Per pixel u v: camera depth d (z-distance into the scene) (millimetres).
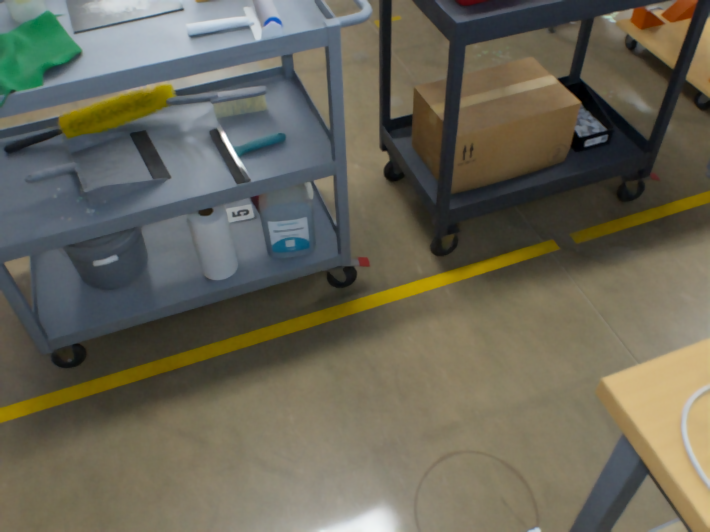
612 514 1115
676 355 939
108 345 2084
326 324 2118
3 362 2050
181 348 2070
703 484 814
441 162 1959
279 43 1495
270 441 1854
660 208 2427
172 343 2083
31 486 1781
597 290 2181
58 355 1966
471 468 1787
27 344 2093
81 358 2009
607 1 1739
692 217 2393
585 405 1904
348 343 2067
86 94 1421
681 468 828
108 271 1963
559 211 2430
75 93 1408
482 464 1794
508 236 2353
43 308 1981
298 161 1837
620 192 2410
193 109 2012
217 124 1959
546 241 2331
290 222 1980
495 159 2159
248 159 1849
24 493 1769
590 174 2213
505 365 2000
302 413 1910
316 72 3073
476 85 2200
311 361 2027
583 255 2285
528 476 1768
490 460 1801
